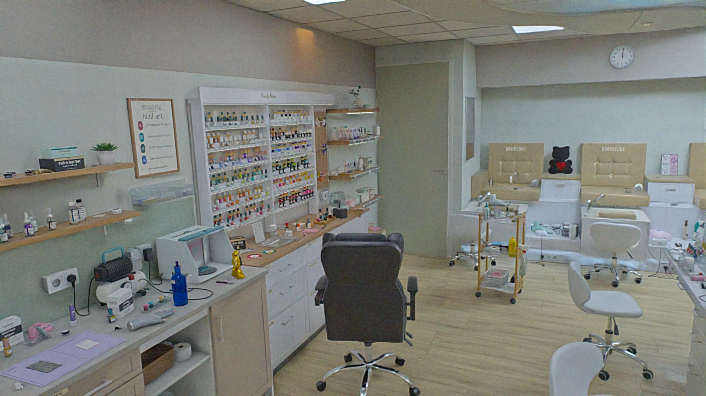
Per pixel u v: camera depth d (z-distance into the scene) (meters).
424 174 5.791
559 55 5.704
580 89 6.129
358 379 3.271
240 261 2.751
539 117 6.393
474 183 6.195
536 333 3.853
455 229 5.386
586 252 5.236
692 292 2.703
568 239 5.461
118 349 1.948
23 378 1.747
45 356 1.905
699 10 3.252
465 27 4.667
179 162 2.954
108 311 2.194
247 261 3.068
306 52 4.308
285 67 4.000
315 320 3.774
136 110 2.624
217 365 2.540
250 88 3.579
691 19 3.599
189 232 2.859
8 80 2.028
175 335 2.611
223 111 3.280
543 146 6.339
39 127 2.157
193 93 3.035
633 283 4.856
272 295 3.185
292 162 4.092
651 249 5.106
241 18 3.435
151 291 2.590
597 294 3.413
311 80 4.417
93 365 1.834
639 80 5.702
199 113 2.970
